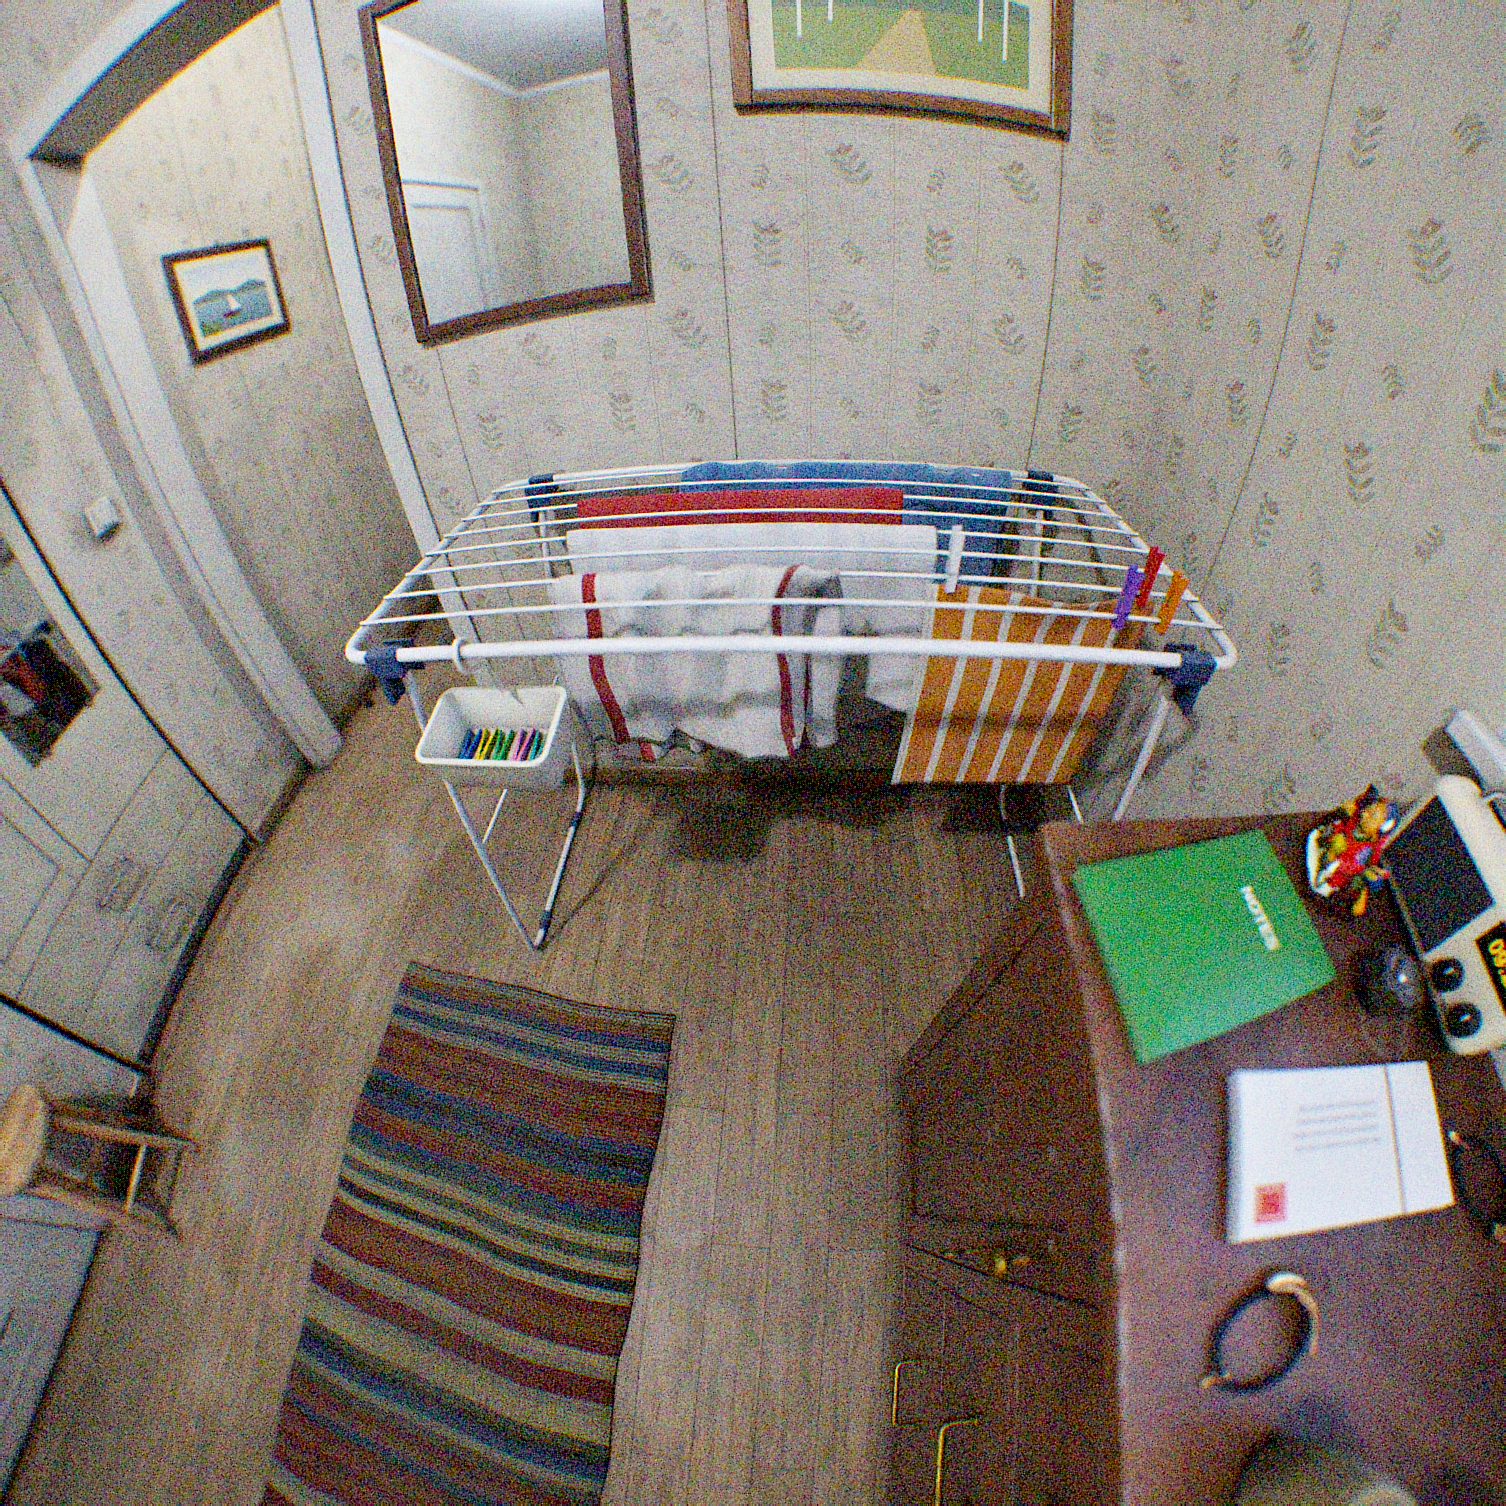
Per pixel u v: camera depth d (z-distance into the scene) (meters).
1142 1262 0.185
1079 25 0.312
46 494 0.604
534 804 1.558
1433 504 0.269
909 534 0.655
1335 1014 0.254
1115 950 0.319
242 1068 0.948
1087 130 0.440
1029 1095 0.398
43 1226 0.382
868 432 0.880
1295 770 0.521
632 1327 0.665
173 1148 0.699
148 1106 0.800
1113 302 0.641
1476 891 0.196
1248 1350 0.123
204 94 0.502
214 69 0.480
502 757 0.661
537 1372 0.575
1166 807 0.827
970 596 0.594
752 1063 1.046
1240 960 0.295
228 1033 1.008
